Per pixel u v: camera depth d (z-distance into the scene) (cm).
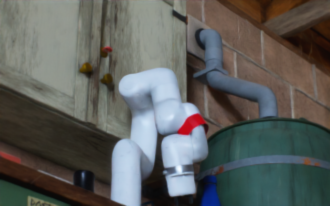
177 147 227.2
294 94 394.4
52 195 188.1
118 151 231.2
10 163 180.0
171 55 286.6
